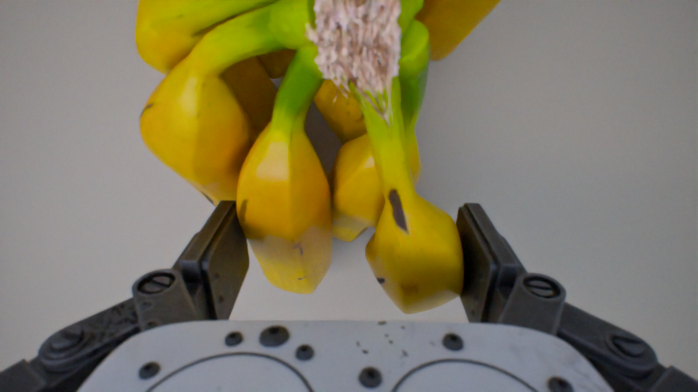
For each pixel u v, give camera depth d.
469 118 0.243
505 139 0.245
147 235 0.251
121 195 0.247
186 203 0.248
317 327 0.078
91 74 0.235
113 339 0.091
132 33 0.232
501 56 0.237
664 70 0.240
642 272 0.260
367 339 0.074
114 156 0.243
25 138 0.241
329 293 0.259
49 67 0.235
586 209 0.253
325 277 0.257
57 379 0.084
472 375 0.066
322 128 0.242
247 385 0.064
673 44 0.237
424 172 0.247
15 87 0.236
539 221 0.253
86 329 0.092
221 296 0.118
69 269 0.254
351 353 0.070
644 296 0.262
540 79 0.239
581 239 0.256
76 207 0.248
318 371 0.066
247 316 0.261
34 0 0.229
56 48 0.233
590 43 0.237
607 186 0.250
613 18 0.234
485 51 0.236
